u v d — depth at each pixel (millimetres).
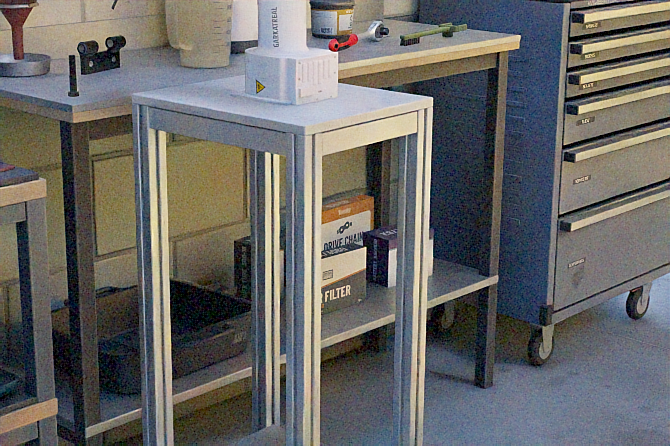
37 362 2159
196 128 2093
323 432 3062
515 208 3346
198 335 2595
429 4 3413
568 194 3310
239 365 2664
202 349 2619
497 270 3255
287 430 2095
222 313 2801
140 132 2187
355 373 3412
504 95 3131
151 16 2811
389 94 2195
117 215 2864
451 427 3096
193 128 2098
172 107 2117
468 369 3447
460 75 3388
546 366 3473
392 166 3534
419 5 3487
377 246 3154
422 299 2259
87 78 2437
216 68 2567
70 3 2668
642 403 3245
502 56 3094
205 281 3102
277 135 1979
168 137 2930
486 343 3285
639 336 3699
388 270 3140
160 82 2404
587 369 3456
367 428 3086
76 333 2328
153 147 2184
